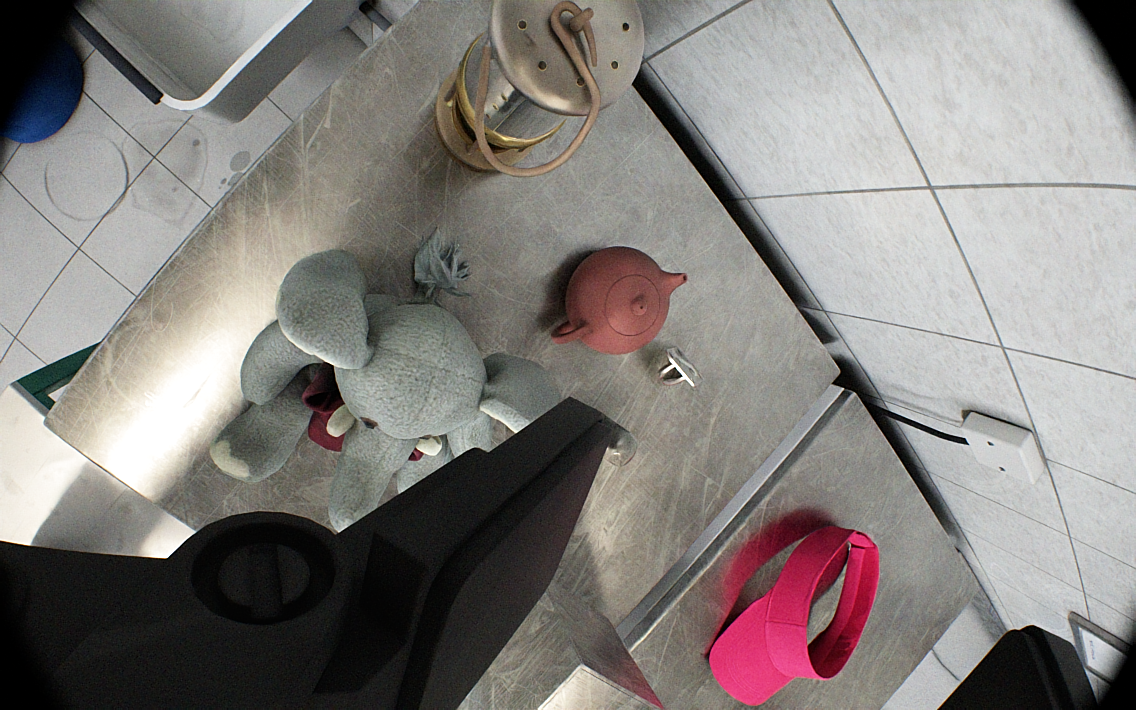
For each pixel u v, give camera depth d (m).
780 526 0.710
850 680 0.866
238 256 0.431
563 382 0.556
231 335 0.443
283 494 0.489
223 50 0.809
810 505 0.720
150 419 0.435
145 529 0.547
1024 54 0.270
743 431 0.650
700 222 0.564
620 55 0.255
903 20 0.316
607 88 0.259
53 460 0.498
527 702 0.472
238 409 0.459
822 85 0.416
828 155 0.478
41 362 1.214
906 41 0.328
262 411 0.428
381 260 0.470
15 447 0.480
